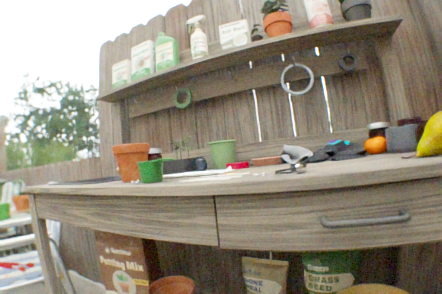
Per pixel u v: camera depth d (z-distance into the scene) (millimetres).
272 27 724
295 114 872
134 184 480
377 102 739
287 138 825
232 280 979
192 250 1063
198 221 396
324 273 636
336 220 300
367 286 507
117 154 558
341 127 798
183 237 409
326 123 823
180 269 1096
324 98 824
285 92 886
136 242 795
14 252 1850
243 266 772
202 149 968
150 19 1184
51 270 681
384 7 706
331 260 646
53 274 684
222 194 352
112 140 1294
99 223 513
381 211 273
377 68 734
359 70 719
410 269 611
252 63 941
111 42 1323
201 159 746
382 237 271
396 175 250
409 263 614
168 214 422
